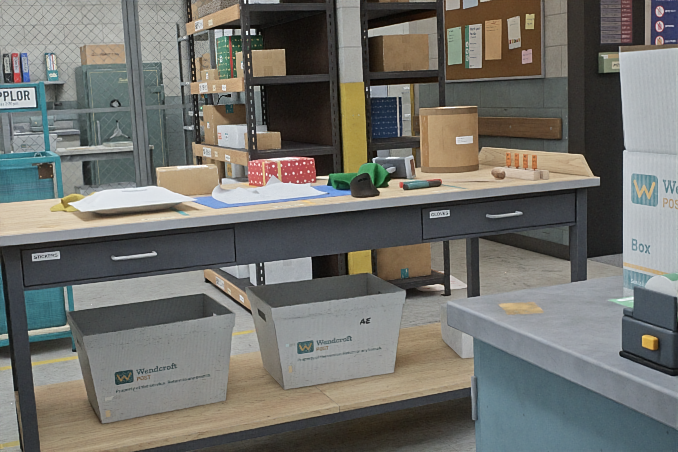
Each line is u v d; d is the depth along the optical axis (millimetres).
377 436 3076
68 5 9427
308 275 4896
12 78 9308
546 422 1042
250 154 4533
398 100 5300
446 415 3241
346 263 4856
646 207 1107
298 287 3216
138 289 5630
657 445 868
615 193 5969
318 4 4572
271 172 3096
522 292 1226
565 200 2967
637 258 1133
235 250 2559
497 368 1131
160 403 2758
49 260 2362
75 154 6818
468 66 6800
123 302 5288
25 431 2388
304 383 2946
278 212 2548
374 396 2826
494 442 1157
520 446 1100
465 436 3040
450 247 6574
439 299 4997
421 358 3196
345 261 4867
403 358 3206
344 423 3209
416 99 7668
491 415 1157
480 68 6649
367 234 2709
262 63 4642
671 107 1041
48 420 2748
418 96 7629
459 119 3295
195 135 5604
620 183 5974
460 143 3308
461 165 3322
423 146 3376
